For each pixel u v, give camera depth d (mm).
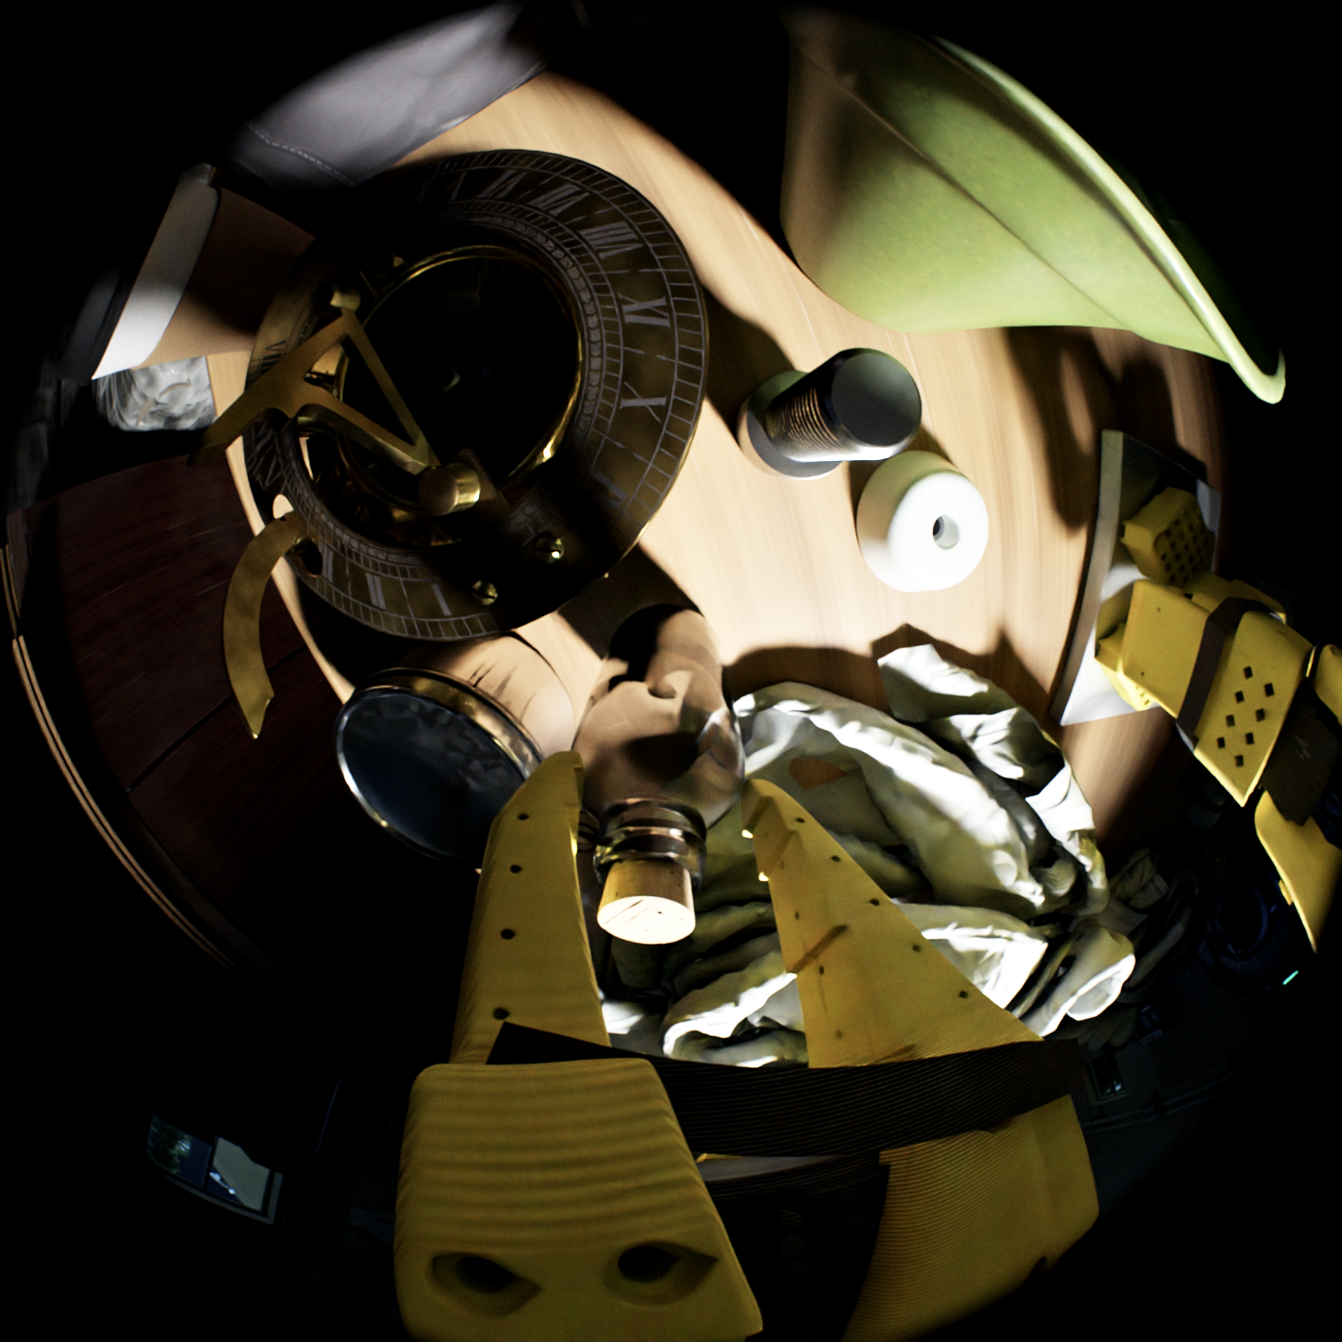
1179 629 62
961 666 143
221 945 177
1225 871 135
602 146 55
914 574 111
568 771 70
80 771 89
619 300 56
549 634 144
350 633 146
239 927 201
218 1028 990
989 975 118
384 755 113
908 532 104
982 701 138
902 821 146
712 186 65
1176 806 202
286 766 305
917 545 106
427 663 112
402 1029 301
